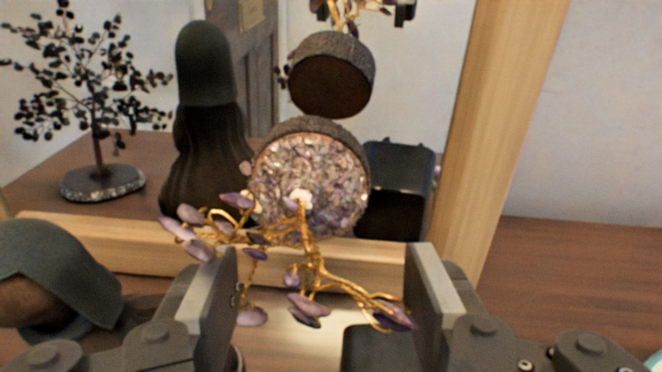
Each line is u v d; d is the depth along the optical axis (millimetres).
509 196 384
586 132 328
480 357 86
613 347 88
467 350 87
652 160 341
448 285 111
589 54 284
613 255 341
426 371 110
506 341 90
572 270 332
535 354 94
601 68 290
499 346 89
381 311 126
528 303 314
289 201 118
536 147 342
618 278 329
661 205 375
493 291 320
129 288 316
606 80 296
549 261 337
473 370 82
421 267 119
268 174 184
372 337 240
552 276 329
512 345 89
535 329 302
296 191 171
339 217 191
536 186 372
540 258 339
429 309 106
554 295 319
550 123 325
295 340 294
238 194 114
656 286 325
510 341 90
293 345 292
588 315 309
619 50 280
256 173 189
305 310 114
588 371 82
